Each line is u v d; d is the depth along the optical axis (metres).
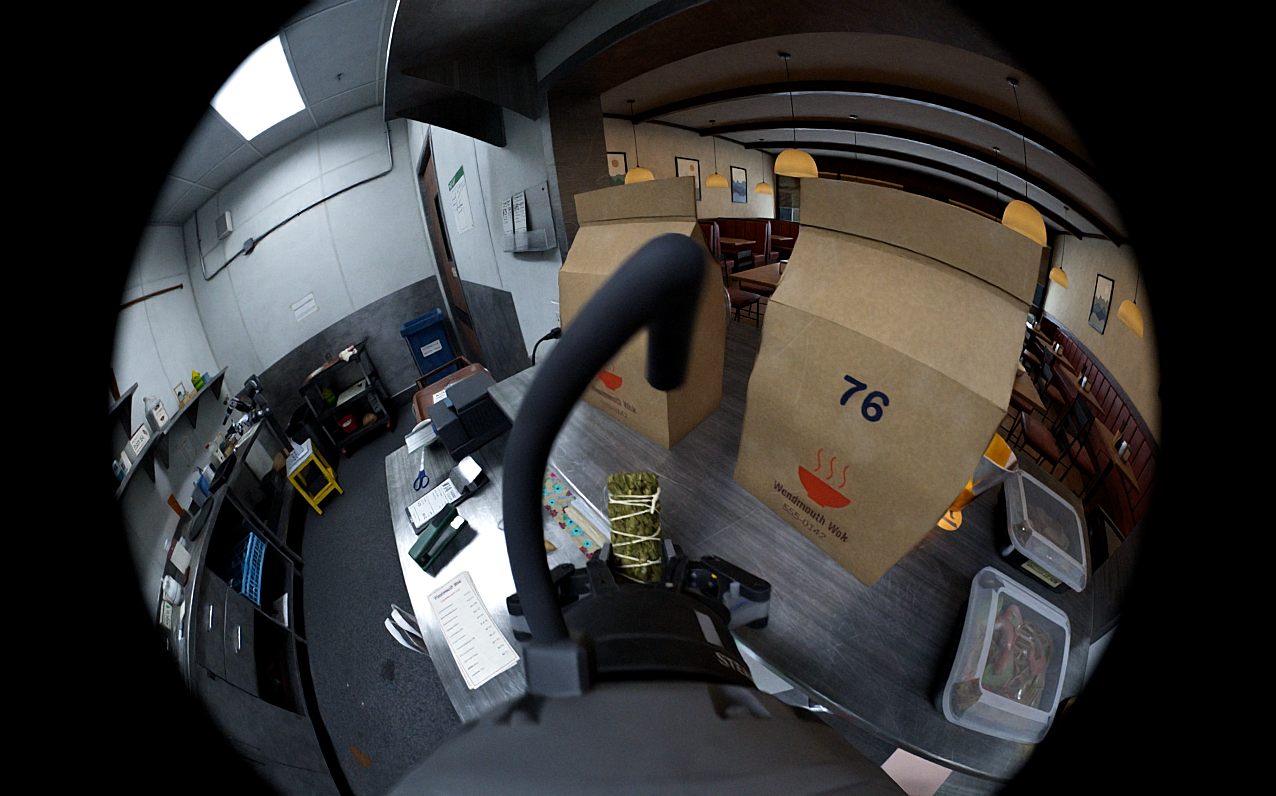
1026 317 0.073
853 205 0.155
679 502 0.328
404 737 0.524
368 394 2.241
